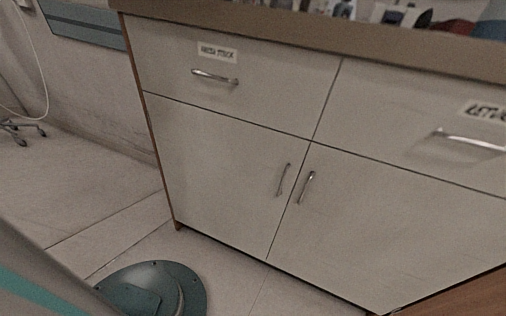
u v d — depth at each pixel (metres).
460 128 0.332
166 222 1.117
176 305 0.635
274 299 0.859
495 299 0.514
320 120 0.416
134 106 1.264
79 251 0.869
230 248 1.050
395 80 0.328
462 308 0.580
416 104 0.336
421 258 0.529
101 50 1.097
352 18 0.382
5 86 1.731
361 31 0.297
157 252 0.942
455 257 0.486
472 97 0.304
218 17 0.362
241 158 0.570
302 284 0.950
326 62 0.351
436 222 0.450
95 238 0.940
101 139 1.669
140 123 1.342
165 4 0.385
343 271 0.702
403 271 0.585
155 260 0.852
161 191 1.352
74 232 0.944
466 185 0.380
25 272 0.226
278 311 0.819
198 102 0.512
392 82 0.331
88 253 0.870
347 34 0.306
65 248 0.868
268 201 0.636
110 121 1.466
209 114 0.521
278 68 0.388
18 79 1.622
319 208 0.567
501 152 0.307
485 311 0.552
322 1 0.332
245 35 0.371
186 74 0.476
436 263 0.520
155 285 0.668
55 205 1.062
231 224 0.813
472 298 0.543
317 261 0.729
